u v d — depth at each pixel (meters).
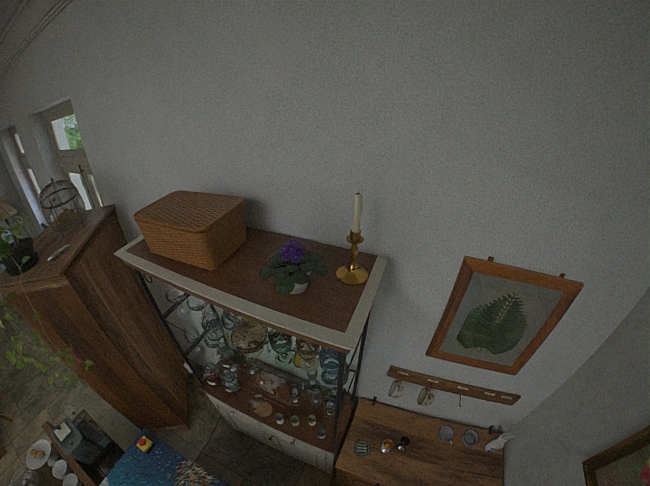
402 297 0.949
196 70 0.765
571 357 0.780
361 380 1.360
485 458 1.065
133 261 0.833
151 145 1.036
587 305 0.663
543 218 0.611
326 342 0.619
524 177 0.584
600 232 0.550
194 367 2.396
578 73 0.406
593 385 0.673
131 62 0.834
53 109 1.458
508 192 0.621
